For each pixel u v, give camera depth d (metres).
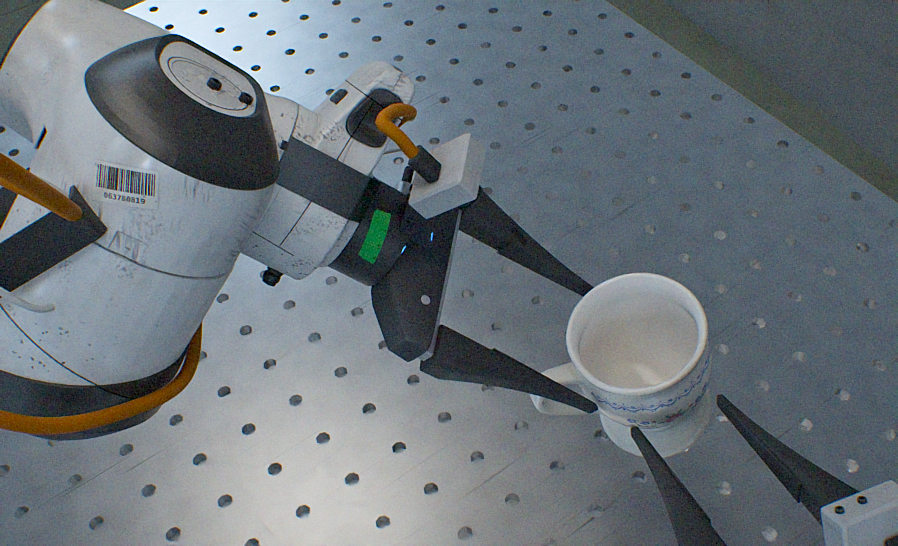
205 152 0.365
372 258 0.509
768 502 0.770
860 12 1.821
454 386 0.856
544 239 0.958
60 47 0.412
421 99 1.101
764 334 0.871
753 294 0.900
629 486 0.786
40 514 0.802
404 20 1.197
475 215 0.574
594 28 1.164
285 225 0.475
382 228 0.505
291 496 0.799
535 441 0.817
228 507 0.796
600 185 1.000
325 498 0.796
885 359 0.847
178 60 0.393
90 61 0.398
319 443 0.842
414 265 0.524
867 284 0.899
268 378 0.874
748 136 1.032
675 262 0.930
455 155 0.473
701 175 1.000
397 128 0.452
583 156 1.028
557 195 0.994
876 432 0.803
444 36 1.172
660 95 1.081
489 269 0.938
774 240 0.939
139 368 0.405
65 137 0.366
